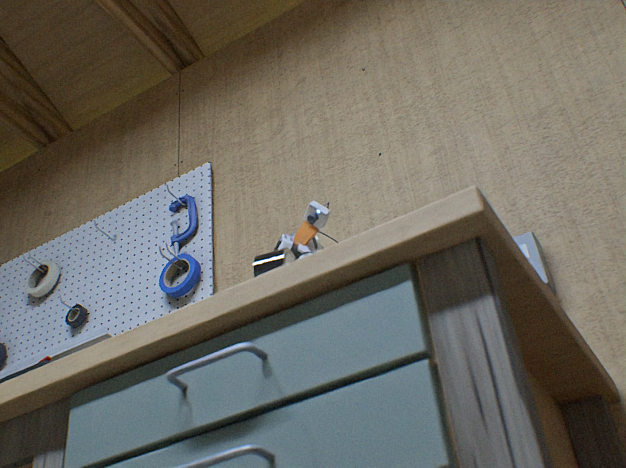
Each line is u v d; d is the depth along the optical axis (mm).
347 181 1869
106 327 1883
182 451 920
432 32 1966
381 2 2133
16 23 2645
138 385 1014
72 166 2572
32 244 2469
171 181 2198
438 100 1840
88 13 2589
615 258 1415
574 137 1588
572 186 1535
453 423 779
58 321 2159
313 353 889
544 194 1560
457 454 761
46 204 2542
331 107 2030
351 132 1944
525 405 749
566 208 1518
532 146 1633
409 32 2012
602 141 1549
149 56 2641
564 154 1581
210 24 2551
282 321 937
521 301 997
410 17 2039
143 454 991
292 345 911
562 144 1595
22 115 2675
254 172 2067
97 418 1024
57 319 2165
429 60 1922
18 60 2706
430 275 880
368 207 1792
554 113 1644
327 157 1946
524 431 737
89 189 2450
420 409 783
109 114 2609
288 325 929
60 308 2183
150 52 2438
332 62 2119
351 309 891
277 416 872
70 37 2644
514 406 754
